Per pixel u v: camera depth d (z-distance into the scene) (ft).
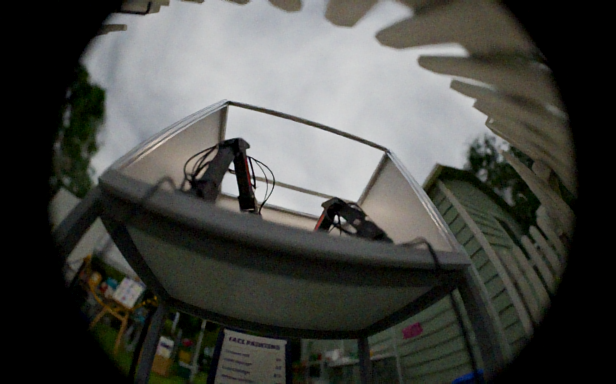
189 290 1.826
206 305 2.122
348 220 2.176
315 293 1.620
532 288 2.829
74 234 0.540
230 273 1.433
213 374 1.929
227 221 1.000
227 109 3.376
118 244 1.098
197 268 1.435
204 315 2.188
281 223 1.130
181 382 4.069
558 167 0.600
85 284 0.298
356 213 2.140
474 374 0.397
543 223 2.294
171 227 0.942
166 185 2.085
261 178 4.458
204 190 1.369
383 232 1.782
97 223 7.799
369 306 1.921
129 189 0.857
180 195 1.008
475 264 4.250
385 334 6.904
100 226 7.828
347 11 0.724
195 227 1.020
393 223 3.231
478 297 1.173
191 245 0.968
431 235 2.251
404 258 1.199
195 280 1.607
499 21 0.200
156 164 1.751
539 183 0.953
